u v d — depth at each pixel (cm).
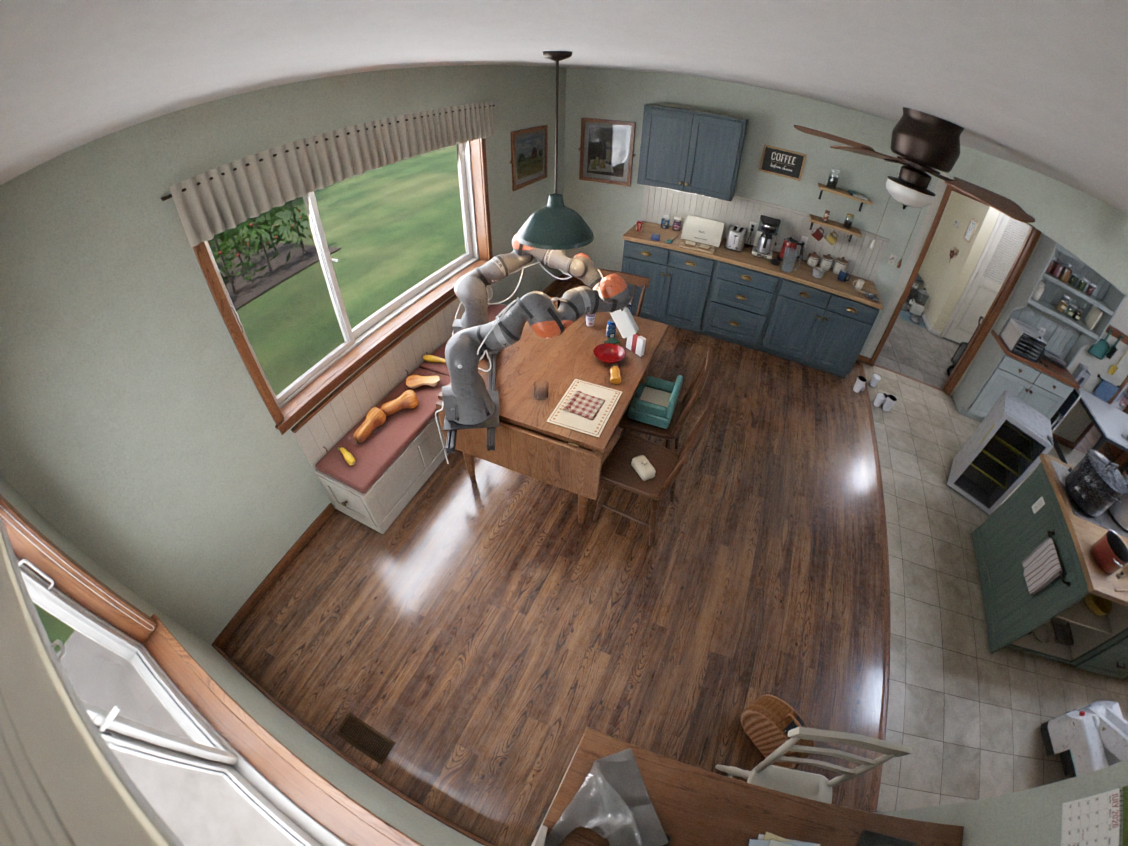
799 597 236.1
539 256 237.6
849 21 30.9
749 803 106.9
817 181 326.4
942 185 271.9
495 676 205.7
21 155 40.3
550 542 263.9
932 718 175.1
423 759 173.6
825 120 287.3
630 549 261.3
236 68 59.8
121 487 133.0
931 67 37.7
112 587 118.7
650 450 256.8
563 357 268.5
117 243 105.4
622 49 117.9
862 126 275.6
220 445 179.2
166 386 144.3
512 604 234.7
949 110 72.2
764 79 174.7
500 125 295.3
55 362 96.2
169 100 70.4
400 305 293.6
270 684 189.7
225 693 115.0
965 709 174.5
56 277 88.0
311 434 234.6
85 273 97.8
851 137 286.5
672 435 265.5
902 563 248.5
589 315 290.5
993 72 26.7
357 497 238.0
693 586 243.5
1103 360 264.4
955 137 100.7
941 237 481.3
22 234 71.1
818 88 147.9
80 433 111.6
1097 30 7.6
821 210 342.2
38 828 16.3
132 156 96.8
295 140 158.1
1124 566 134.1
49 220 78.4
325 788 99.7
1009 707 168.7
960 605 222.2
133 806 34.2
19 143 31.4
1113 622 145.6
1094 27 7.6
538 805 161.9
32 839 14.4
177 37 25.7
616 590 242.1
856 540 263.2
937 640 207.6
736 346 424.2
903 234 317.9
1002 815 75.5
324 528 263.4
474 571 248.3
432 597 235.3
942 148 103.5
